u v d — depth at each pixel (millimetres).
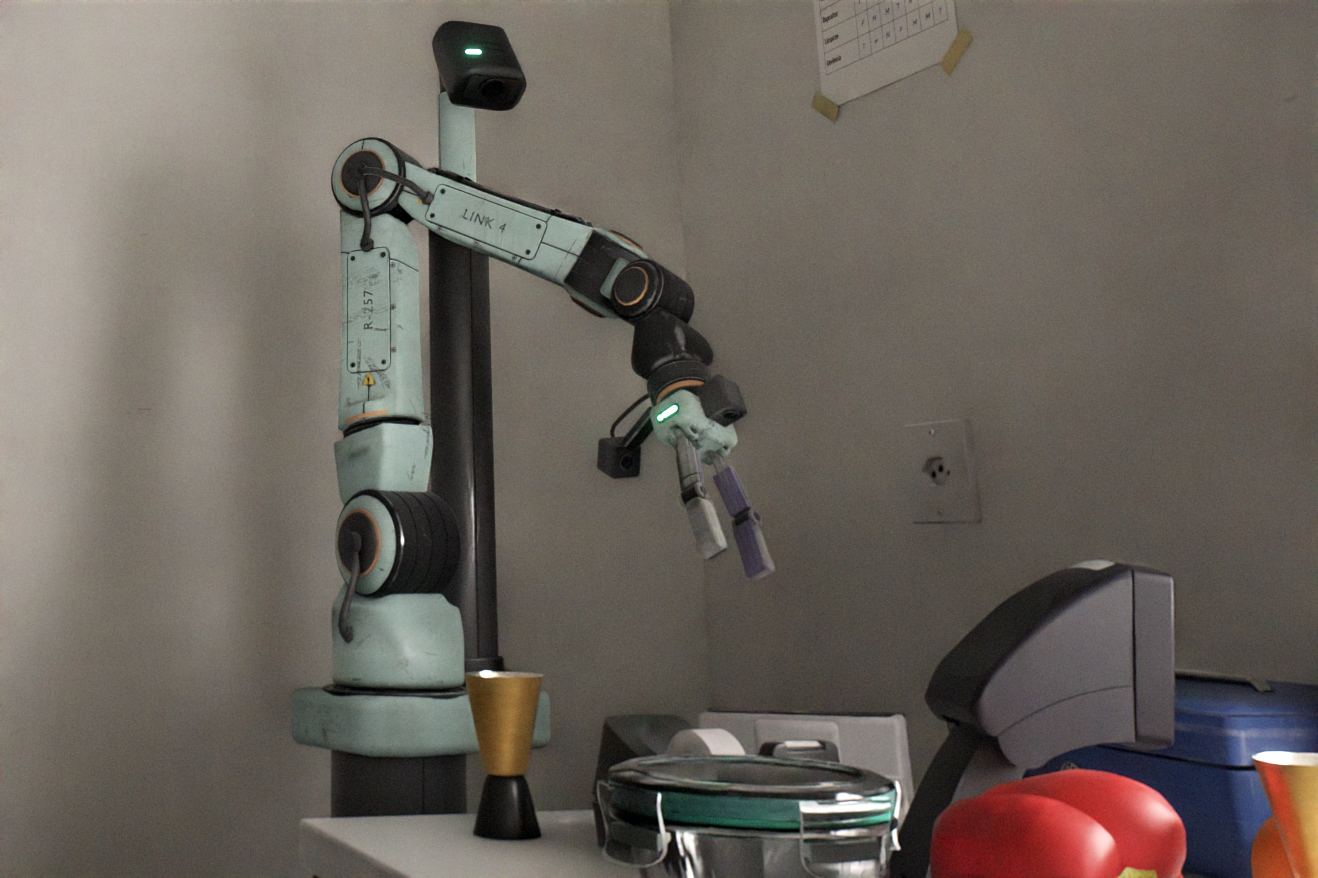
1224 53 1158
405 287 1324
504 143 1842
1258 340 1106
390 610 1201
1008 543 1315
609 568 1724
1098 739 717
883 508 1472
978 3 1419
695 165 1859
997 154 1376
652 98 1914
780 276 1670
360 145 1366
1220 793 786
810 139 1644
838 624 1518
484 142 1836
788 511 1614
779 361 1656
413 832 907
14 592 1552
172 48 1766
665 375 1131
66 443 1608
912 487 1423
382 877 810
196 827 1533
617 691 1686
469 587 1305
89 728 1534
